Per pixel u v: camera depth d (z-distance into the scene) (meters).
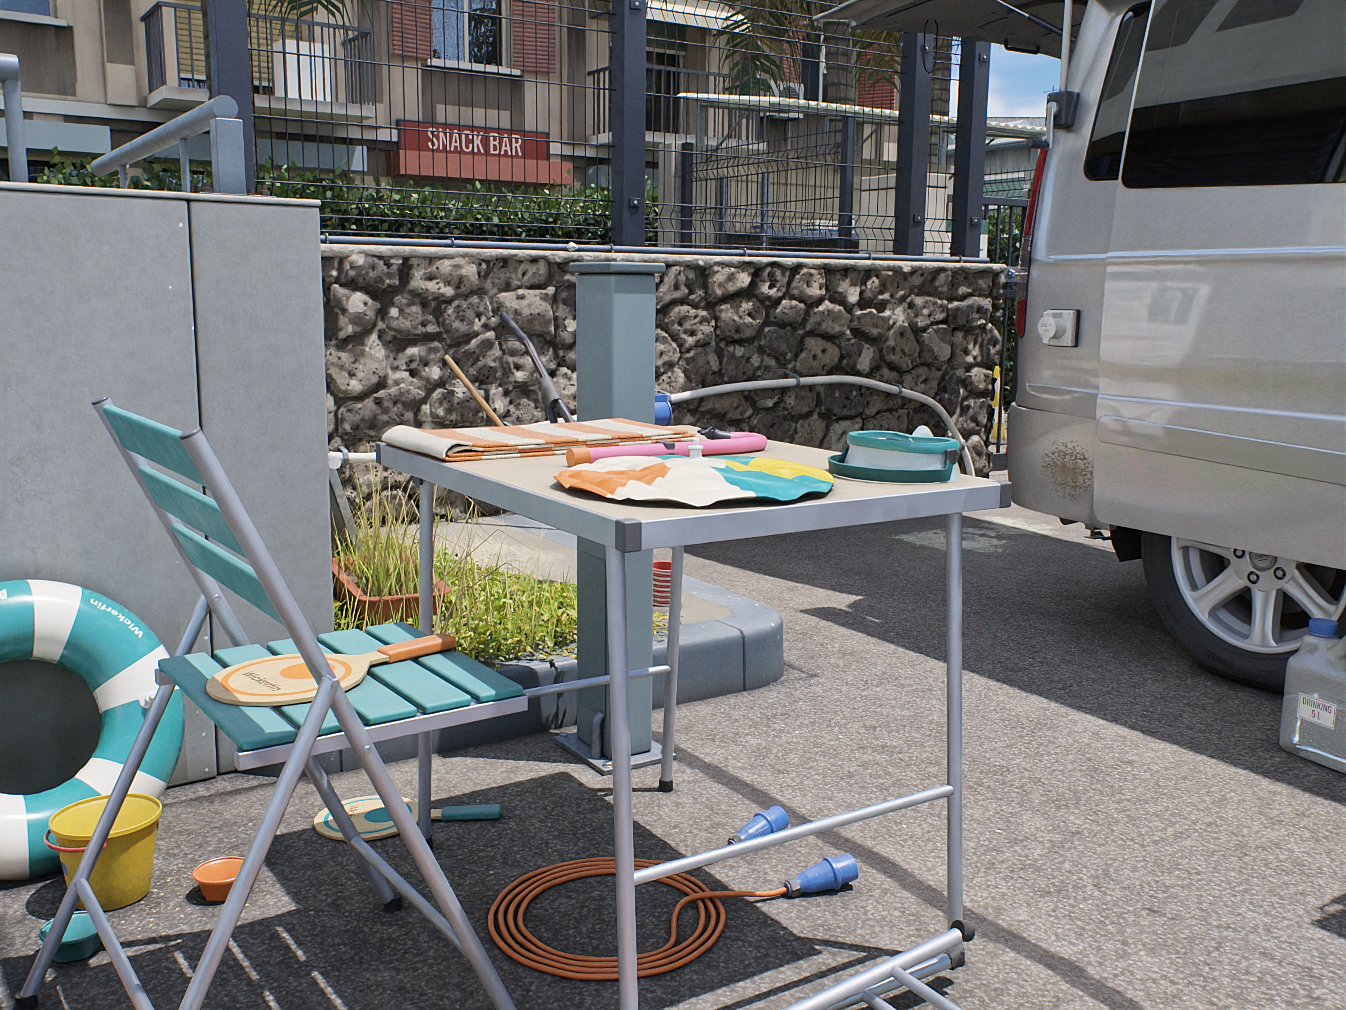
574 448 1.753
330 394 4.037
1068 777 2.477
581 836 2.181
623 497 1.449
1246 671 3.031
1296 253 2.719
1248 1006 1.692
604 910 1.924
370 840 2.158
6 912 1.905
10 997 1.680
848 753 2.588
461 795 2.352
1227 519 2.925
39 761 2.228
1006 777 2.472
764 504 1.467
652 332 2.404
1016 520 5.262
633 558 2.457
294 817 2.248
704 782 2.426
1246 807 2.346
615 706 1.440
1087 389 3.365
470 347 4.260
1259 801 2.375
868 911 1.931
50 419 2.160
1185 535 3.029
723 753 2.579
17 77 2.159
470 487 1.696
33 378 2.136
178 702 2.171
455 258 4.177
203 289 2.288
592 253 4.447
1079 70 3.405
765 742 2.645
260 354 2.359
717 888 1.998
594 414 2.440
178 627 2.336
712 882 2.018
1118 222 3.113
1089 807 2.334
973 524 5.174
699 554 4.521
